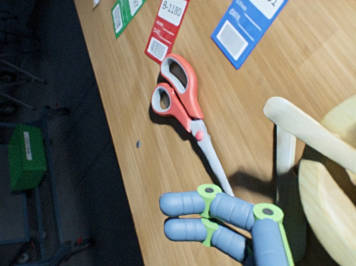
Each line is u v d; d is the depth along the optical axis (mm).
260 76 321
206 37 385
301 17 294
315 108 275
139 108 481
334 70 267
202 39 390
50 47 3569
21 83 4296
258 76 322
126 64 522
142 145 466
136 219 460
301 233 269
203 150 358
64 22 3311
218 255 340
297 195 273
